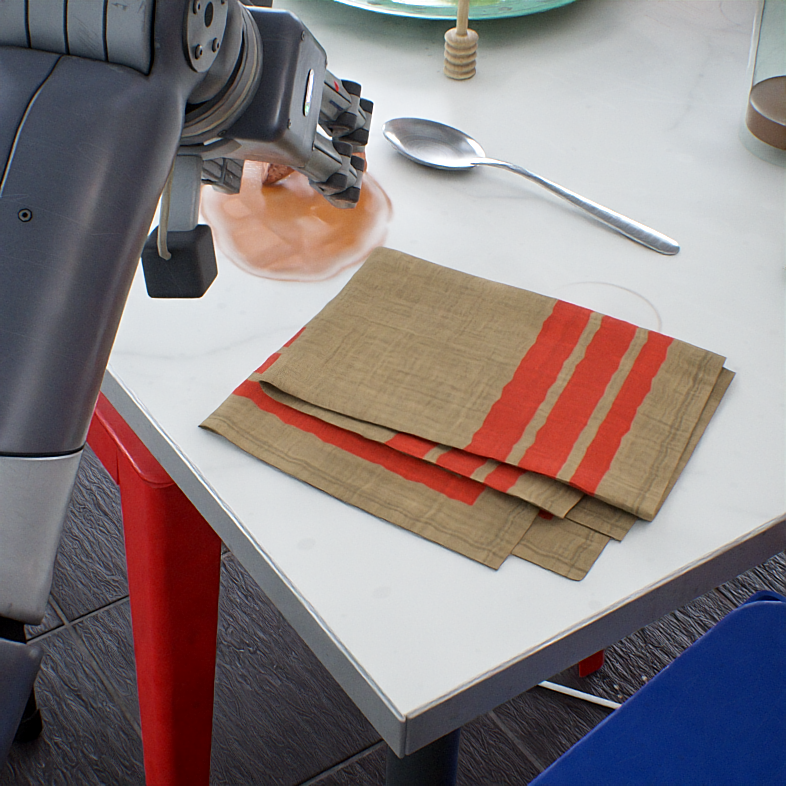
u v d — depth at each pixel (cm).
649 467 66.9
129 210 48.4
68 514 170.6
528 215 82.8
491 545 63.4
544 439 67.5
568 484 65.2
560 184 85.3
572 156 87.6
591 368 71.4
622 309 76.5
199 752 128.4
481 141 88.7
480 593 61.6
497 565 62.6
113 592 161.8
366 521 64.6
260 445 67.8
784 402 71.2
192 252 59.4
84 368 47.4
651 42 98.7
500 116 91.0
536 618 60.6
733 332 75.2
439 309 74.7
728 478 67.1
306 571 62.3
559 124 90.4
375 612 60.7
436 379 70.6
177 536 114.6
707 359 72.0
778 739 93.4
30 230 46.3
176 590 117.4
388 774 69.2
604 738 93.1
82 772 144.3
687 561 63.2
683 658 98.1
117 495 173.1
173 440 68.4
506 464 66.5
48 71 48.5
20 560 45.6
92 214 47.2
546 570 62.6
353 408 68.8
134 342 73.7
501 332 73.3
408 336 73.0
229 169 75.5
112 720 149.0
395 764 67.7
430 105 91.8
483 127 90.0
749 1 103.5
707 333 75.1
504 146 88.3
